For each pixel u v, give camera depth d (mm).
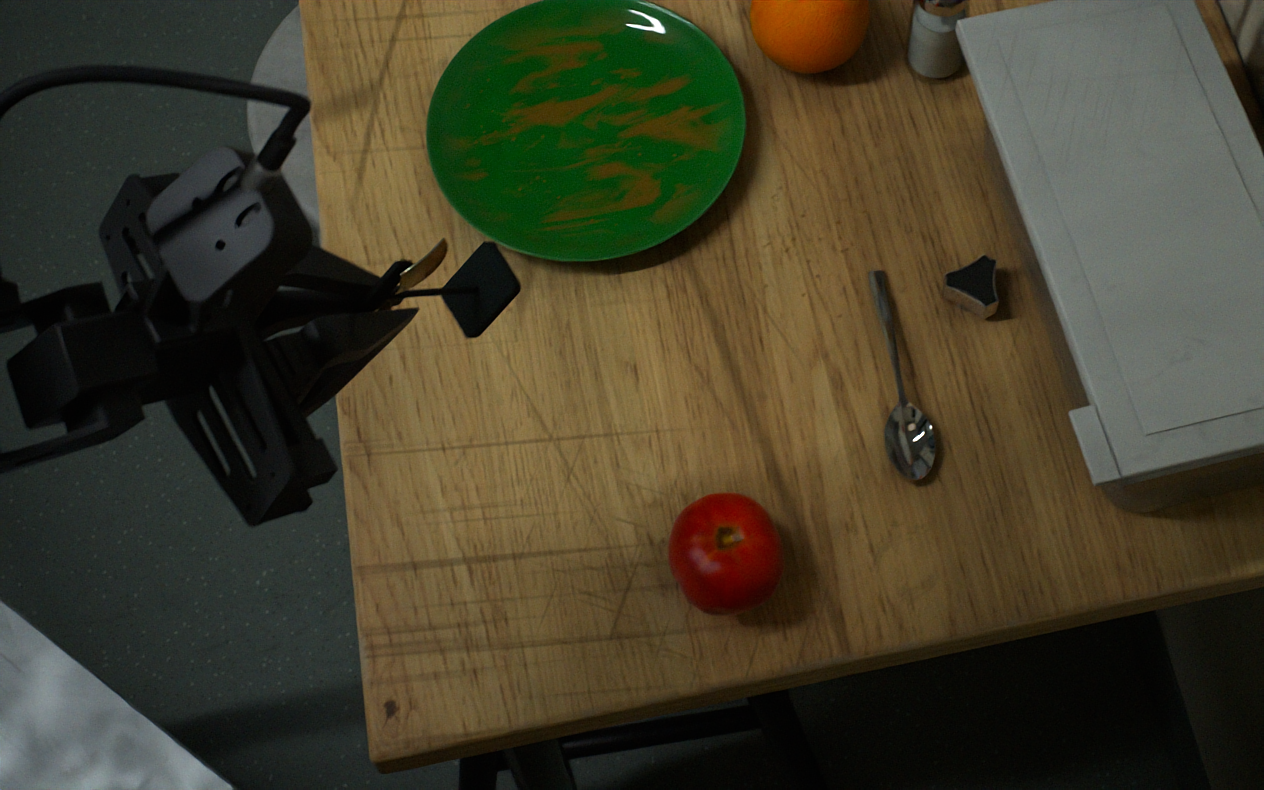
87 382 718
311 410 832
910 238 1198
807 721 1782
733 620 1065
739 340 1158
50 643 1081
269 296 819
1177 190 1089
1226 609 1527
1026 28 1150
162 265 796
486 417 1129
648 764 1759
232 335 767
